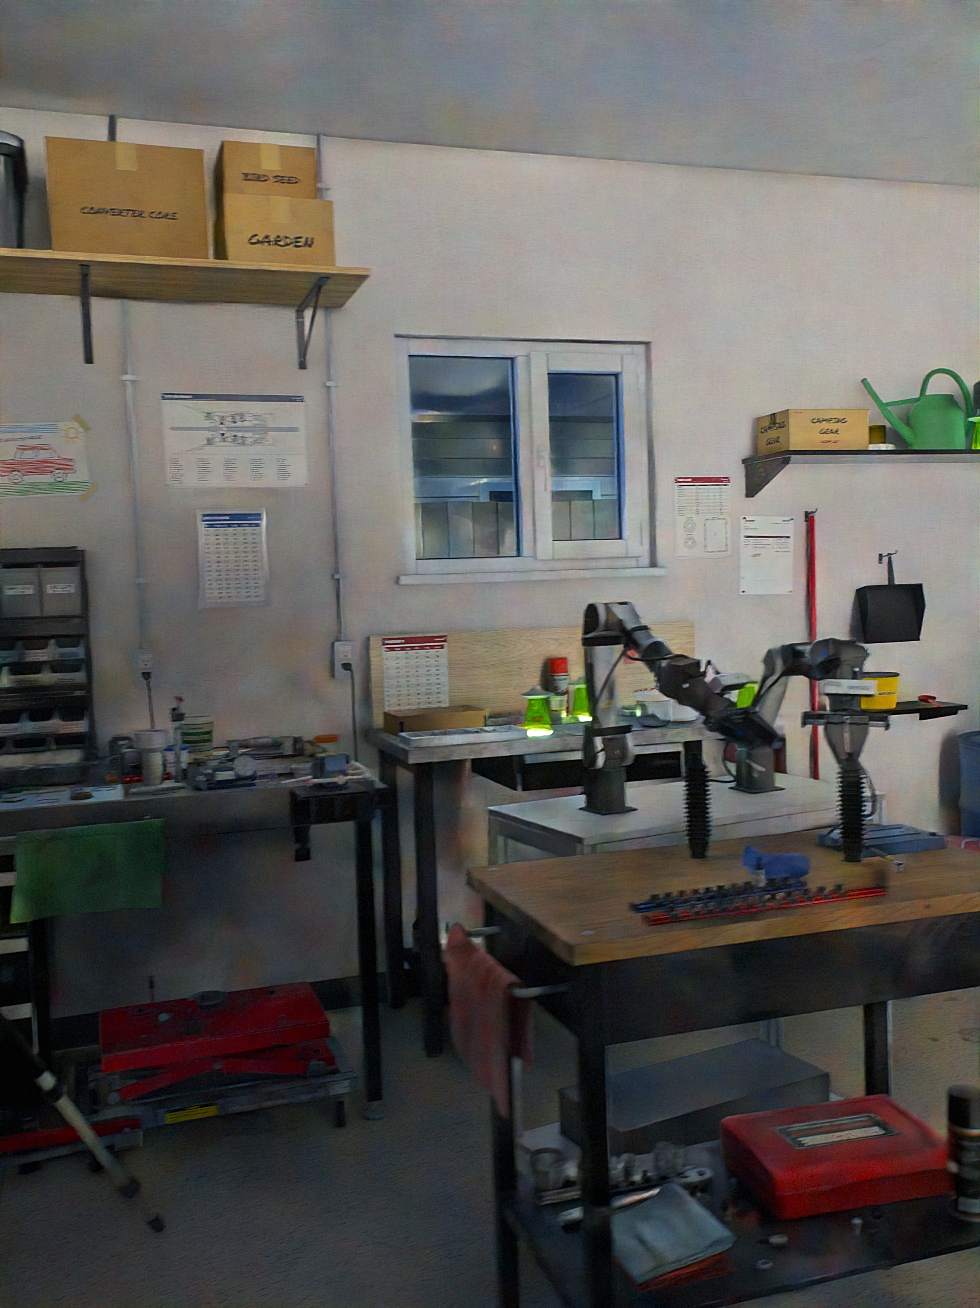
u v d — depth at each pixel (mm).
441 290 3950
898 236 4475
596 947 1689
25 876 2761
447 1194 2744
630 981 1740
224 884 3828
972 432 4484
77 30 3061
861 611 4451
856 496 4478
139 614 3706
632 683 4210
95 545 3657
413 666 3959
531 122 3751
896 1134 2141
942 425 4316
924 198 4501
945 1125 3008
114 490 3666
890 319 4483
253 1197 2764
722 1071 2746
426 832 3480
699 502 4277
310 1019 3112
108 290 3492
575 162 4071
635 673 4212
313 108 3588
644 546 4266
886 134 3978
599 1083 1726
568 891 1965
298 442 3828
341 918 3952
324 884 3929
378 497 3919
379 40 3160
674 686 2298
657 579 4244
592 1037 1719
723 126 3846
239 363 3762
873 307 4458
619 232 4133
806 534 4421
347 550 3896
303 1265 2483
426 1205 2700
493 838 2644
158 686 3688
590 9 3031
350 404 3875
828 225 4382
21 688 3425
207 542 3751
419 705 3972
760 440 4275
